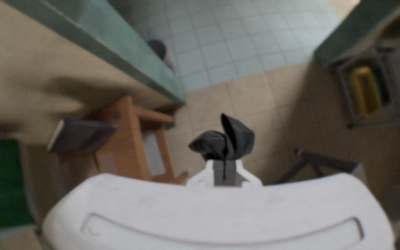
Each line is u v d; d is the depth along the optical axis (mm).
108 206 62
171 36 1090
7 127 305
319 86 858
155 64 578
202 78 1010
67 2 136
